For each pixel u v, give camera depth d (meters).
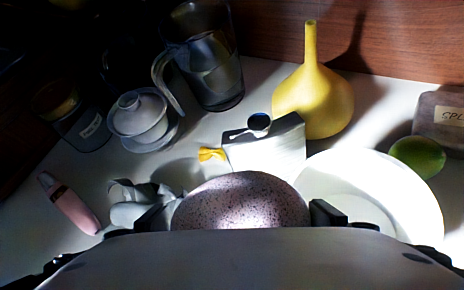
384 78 0.441
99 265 0.068
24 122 0.513
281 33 0.466
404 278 0.056
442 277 0.060
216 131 0.464
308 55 0.352
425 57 0.387
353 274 0.056
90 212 0.413
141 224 0.126
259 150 0.315
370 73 0.448
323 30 0.425
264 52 0.518
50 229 0.436
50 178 0.468
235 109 0.481
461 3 0.328
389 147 0.377
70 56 0.551
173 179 0.432
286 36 0.466
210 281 0.054
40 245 0.425
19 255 0.424
